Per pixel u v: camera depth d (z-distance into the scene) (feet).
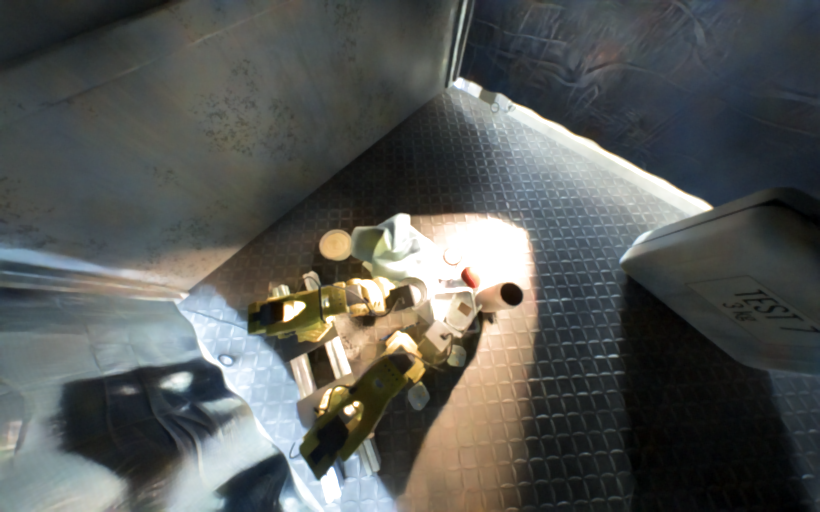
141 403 1.044
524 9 2.003
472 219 2.324
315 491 1.493
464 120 2.891
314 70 1.615
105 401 0.944
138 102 1.076
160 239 1.543
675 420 1.683
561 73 2.165
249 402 1.677
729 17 1.399
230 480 1.061
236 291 1.993
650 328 1.936
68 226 1.161
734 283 1.477
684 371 1.812
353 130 2.299
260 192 1.918
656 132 2.007
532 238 2.251
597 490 1.521
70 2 0.805
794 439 1.651
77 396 0.886
